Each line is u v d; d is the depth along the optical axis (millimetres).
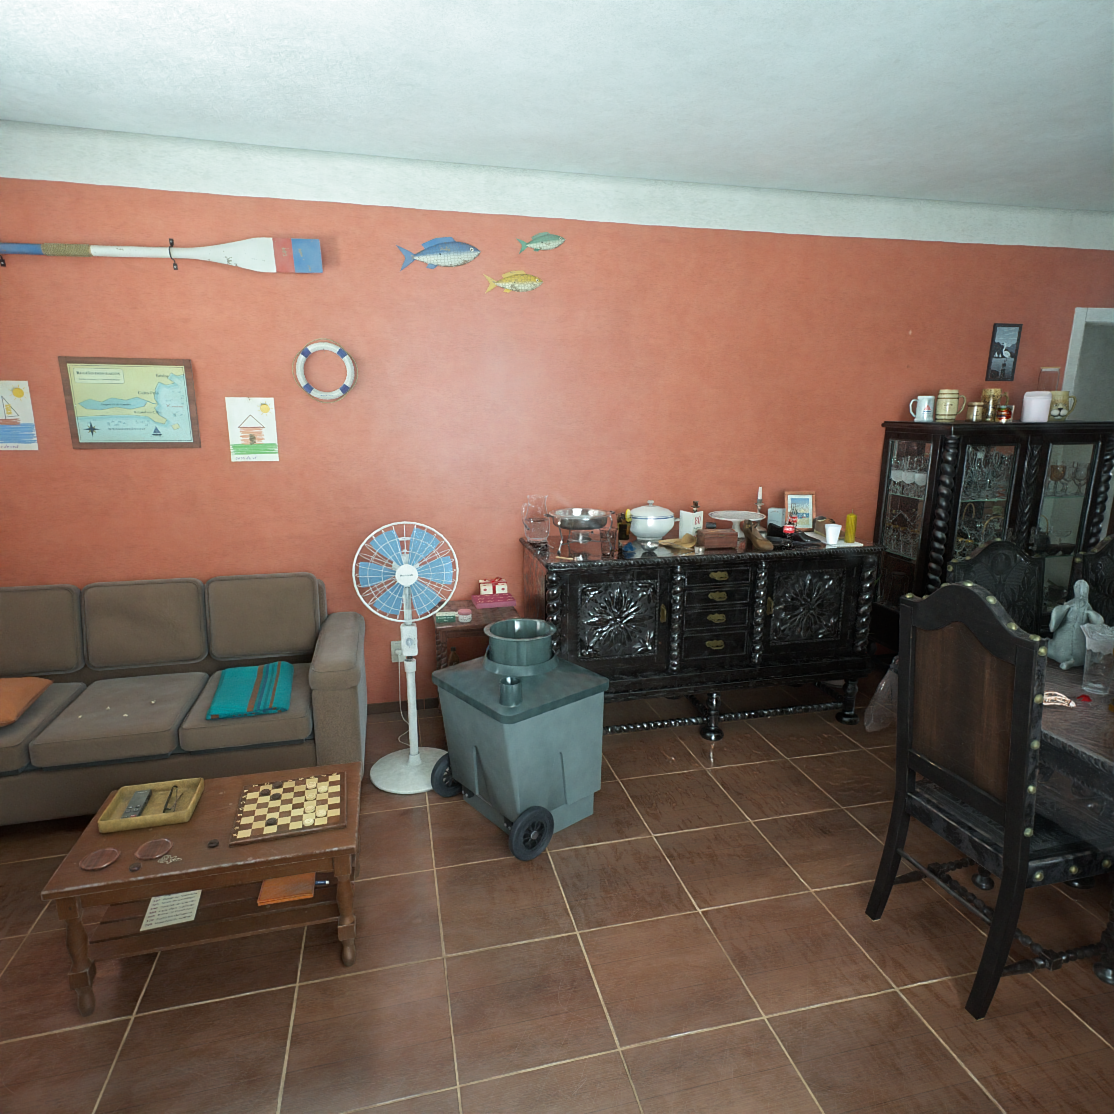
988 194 3847
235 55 2318
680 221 3628
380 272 3345
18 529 3225
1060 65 2387
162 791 2283
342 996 2028
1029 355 4310
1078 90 2579
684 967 2132
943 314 4109
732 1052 1861
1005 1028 1945
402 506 3609
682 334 3763
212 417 3310
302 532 3520
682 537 3484
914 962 2162
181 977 2097
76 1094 1758
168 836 2066
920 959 2174
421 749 3386
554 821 2763
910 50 2270
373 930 2275
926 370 4164
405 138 3021
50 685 3130
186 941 2033
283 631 3314
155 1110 1716
